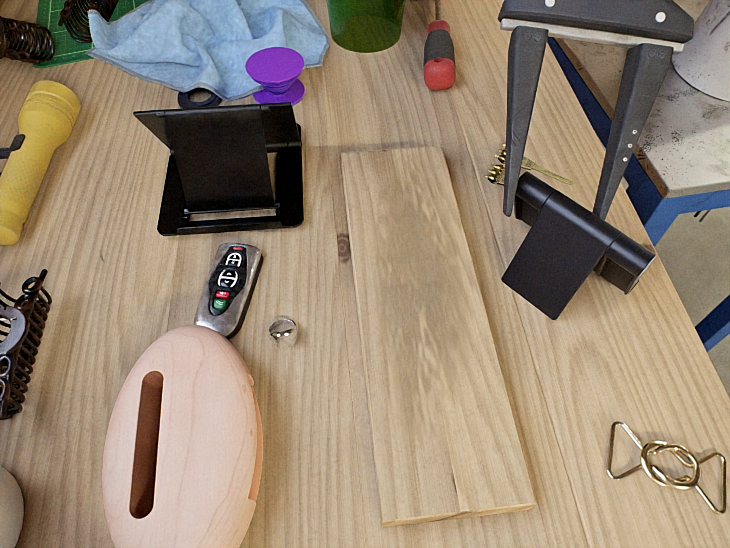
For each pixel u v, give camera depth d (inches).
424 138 19.78
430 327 14.42
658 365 14.62
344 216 17.63
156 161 19.09
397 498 11.96
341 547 12.06
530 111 13.58
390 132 19.97
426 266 15.56
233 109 15.52
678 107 26.33
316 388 14.23
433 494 12.01
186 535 10.82
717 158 24.27
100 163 19.03
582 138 19.83
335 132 19.96
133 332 15.17
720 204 25.03
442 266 15.56
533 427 13.64
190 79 21.50
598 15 12.58
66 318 15.42
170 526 10.91
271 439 13.46
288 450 13.30
